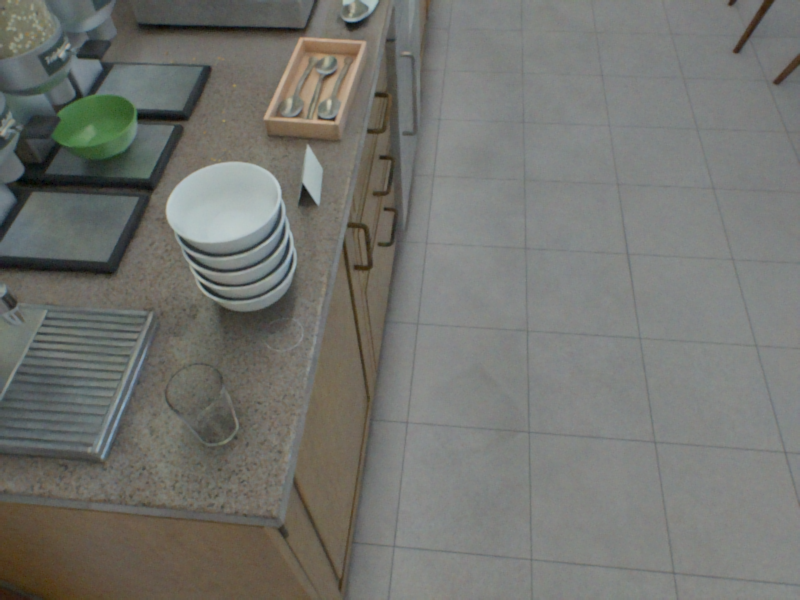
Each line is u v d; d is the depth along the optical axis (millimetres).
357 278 1297
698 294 1978
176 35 1301
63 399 770
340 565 1312
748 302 1954
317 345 854
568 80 2663
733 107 2521
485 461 1675
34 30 877
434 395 1796
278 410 781
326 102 1124
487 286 2023
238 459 745
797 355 1836
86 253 927
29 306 856
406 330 1932
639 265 2055
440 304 1987
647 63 2717
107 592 1164
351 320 1261
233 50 1261
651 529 1557
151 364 827
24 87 908
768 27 2852
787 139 2397
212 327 860
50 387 780
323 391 1031
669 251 2086
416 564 1525
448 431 1729
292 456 755
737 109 2513
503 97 2607
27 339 823
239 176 804
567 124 2491
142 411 787
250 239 733
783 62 2690
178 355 834
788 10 2930
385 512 1603
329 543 1170
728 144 2391
